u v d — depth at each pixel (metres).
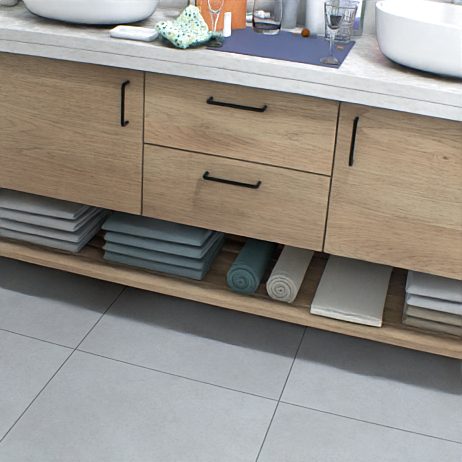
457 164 1.798
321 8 2.129
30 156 2.139
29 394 1.987
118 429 1.895
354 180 1.888
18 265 2.578
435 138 1.791
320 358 2.224
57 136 2.090
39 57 2.019
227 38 2.008
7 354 2.133
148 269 2.286
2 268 2.552
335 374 2.160
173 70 1.897
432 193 1.841
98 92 2.006
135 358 2.164
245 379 2.114
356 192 1.898
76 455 1.801
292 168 1.925
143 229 2.237
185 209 2.055
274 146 1.918
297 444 1.891
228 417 1.967
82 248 2.372
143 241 2.244
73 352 2.167
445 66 1.766
